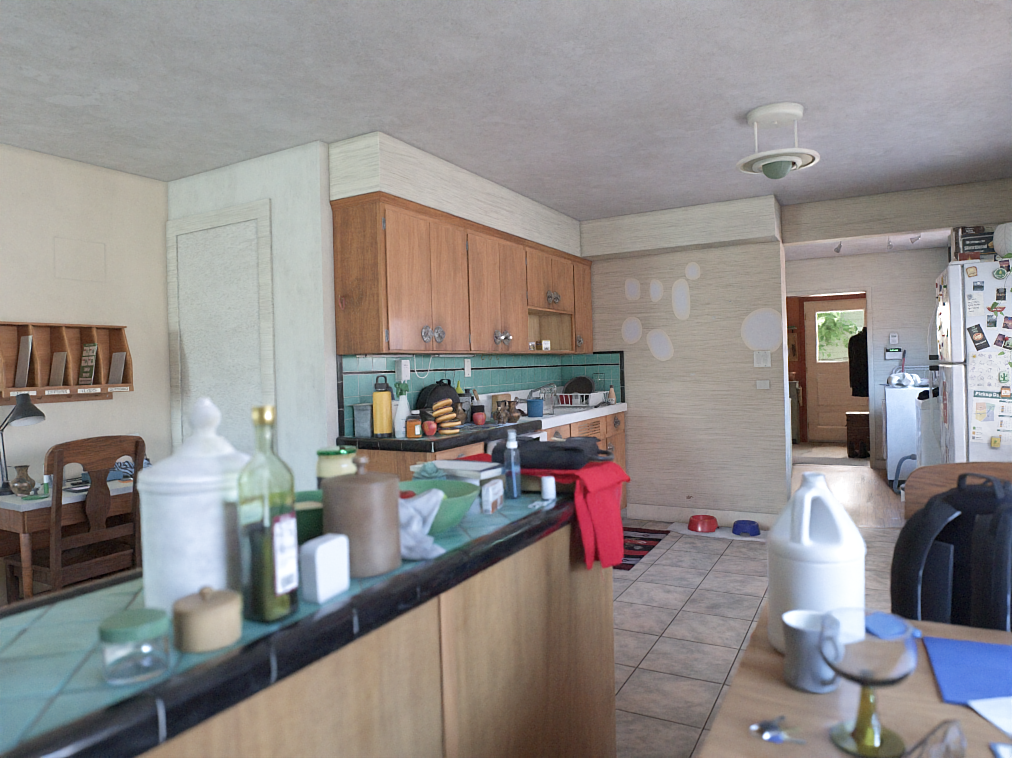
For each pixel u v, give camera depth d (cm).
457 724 113.2
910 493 154.3
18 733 59.5
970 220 421.9
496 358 442.9
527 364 499.6
